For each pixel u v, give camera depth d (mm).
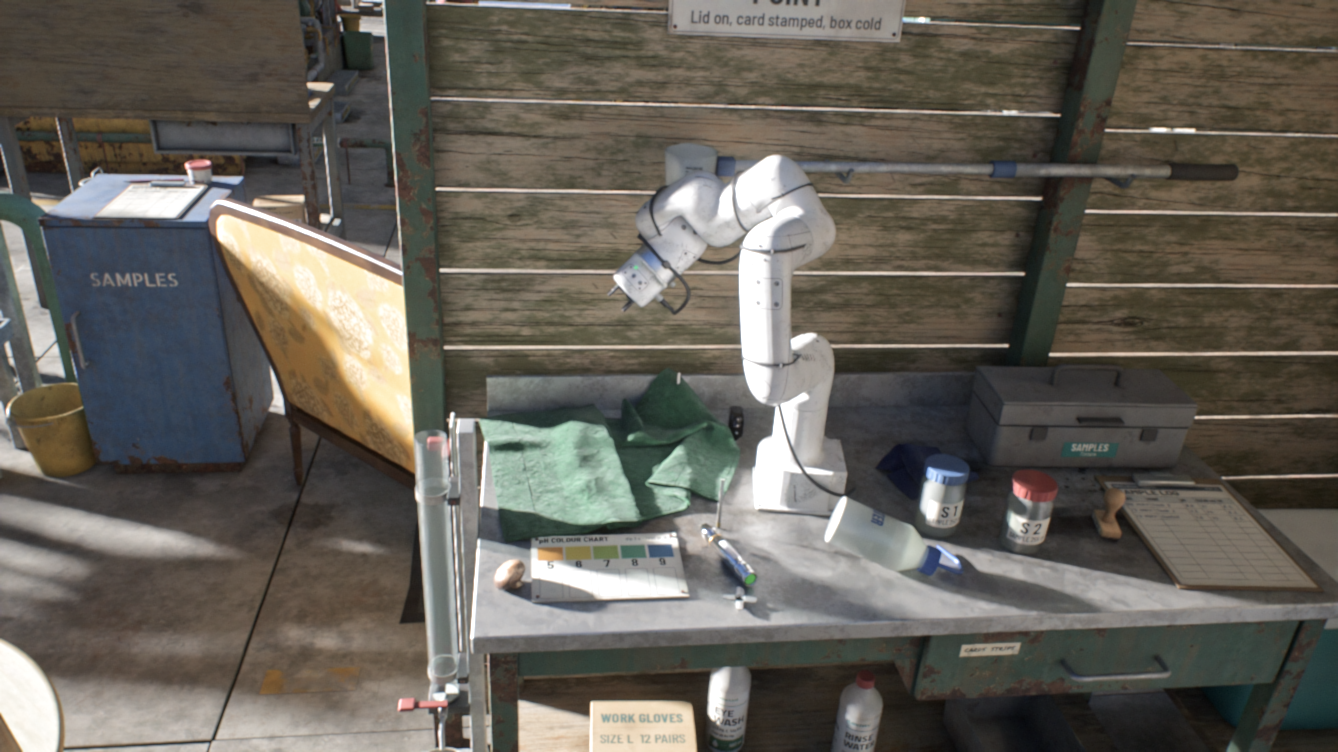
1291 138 1915
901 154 1840
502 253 1837
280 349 2932
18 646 2540
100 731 2314
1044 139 1859
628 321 1927
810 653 1469
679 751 1912
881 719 2146
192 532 2989
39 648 2537
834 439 1711
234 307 3125
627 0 1664
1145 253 1990
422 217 1726
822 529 1607
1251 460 2261
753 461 1779
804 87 1765
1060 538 1619
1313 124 1908
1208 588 1519
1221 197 1954
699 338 1961
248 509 3106
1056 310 1954
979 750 1963
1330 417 2236
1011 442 1780
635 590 1443
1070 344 2067
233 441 3179
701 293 1918
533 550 1514
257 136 4159
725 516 1625
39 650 2531
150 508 3084
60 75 3899
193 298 2954
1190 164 1815
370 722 2380
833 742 1995
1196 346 2105
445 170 1757
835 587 1479
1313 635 1561
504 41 1672
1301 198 1975
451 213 1792
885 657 1490
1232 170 1819
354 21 10580
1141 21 1780
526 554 1511
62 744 1657
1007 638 1477
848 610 1435
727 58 1727
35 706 1718
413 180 1696
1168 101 1854
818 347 1554
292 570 2859
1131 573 1546
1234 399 2179
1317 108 1894
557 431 1804
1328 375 2179
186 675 2482
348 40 9017
